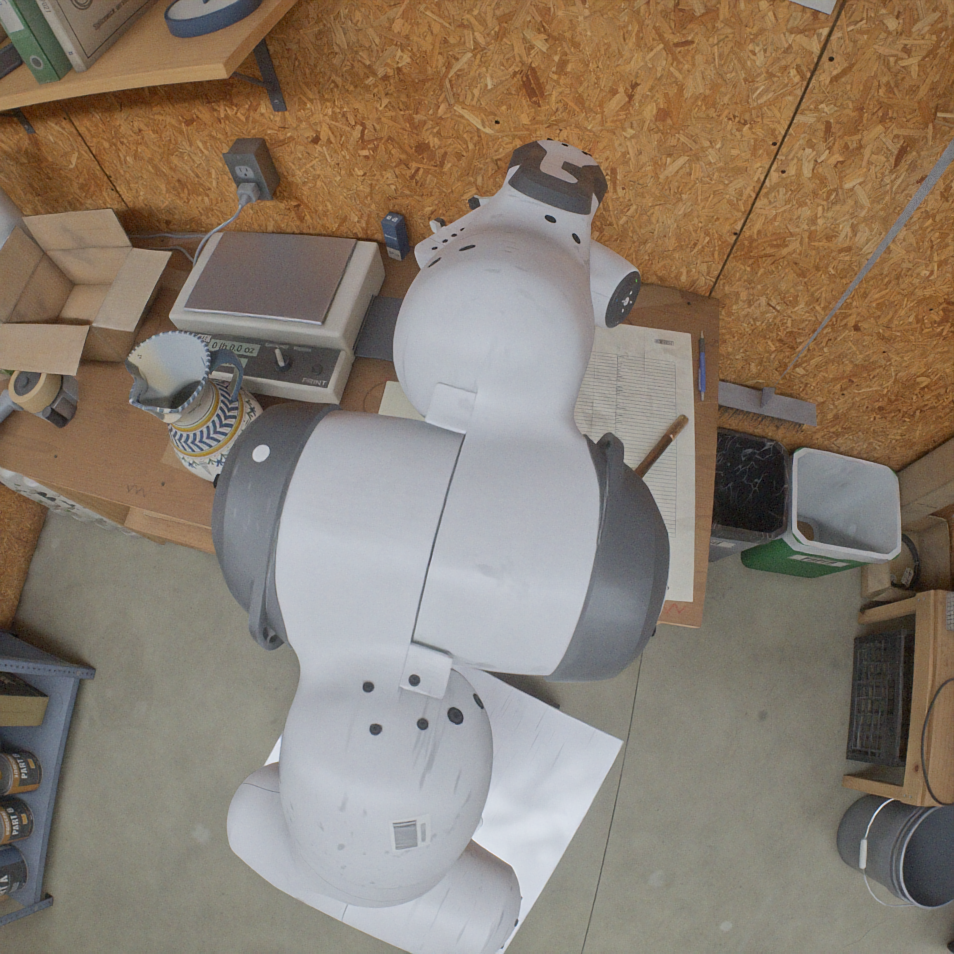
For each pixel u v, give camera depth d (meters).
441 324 0.243
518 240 0.278
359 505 0.222
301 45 0.648
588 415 0.912
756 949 1.294
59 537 1.762
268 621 0.234
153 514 1.498
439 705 0.225
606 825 1.462
